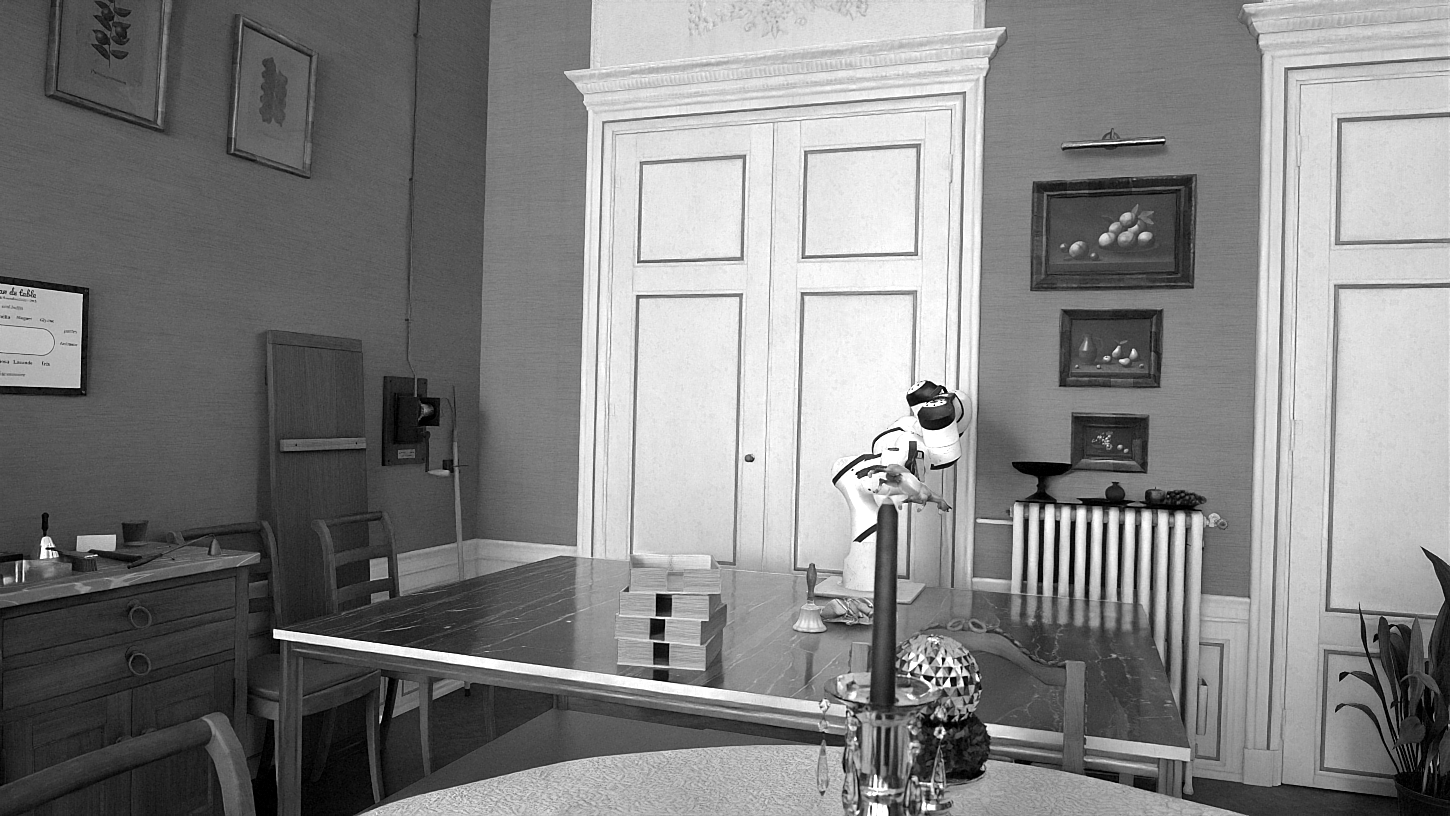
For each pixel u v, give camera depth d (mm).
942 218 3792
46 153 2525
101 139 2672
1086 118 3617
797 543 3977
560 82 4350
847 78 3872
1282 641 3384
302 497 3319
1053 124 3656
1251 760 3386
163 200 2868
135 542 2678
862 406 3895
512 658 1988
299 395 3327
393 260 3876
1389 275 3290
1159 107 3534
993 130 3729
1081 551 3418
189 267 2962
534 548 4356
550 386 4356
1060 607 2677
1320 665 3349
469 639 2139
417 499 4061
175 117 2897
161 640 2372
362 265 3704
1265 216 3384
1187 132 3502
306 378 3362
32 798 963
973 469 3713
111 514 2733
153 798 2357
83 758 1036
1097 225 3583
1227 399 3455
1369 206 3314
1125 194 3539
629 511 4223
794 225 3989
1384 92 3297
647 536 4200
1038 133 3674
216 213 3052
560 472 4337
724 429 4087
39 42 2496
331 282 3548
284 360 3268
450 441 4272
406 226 3947
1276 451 3379
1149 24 3546
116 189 2721
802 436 3980
